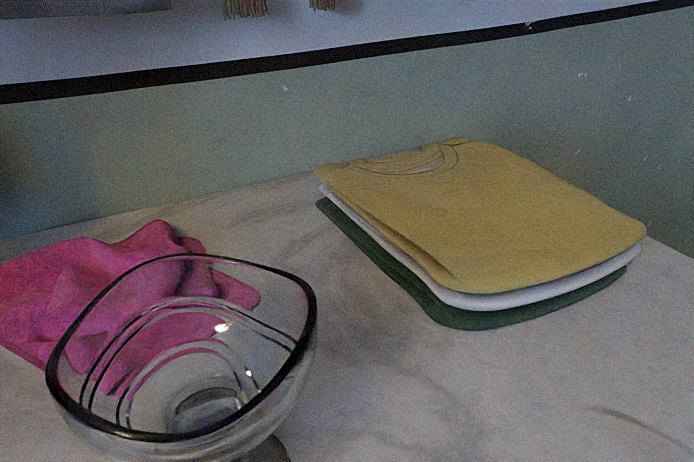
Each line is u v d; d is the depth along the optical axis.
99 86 0.489
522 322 0.403
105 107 0.499
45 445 0.318
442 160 0.539
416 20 0.612
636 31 0.796
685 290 0.437
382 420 0.328
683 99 0.930
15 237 0.509
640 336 0.392
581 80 0.790
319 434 0.320
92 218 0.541
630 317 0.409
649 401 0.342
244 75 0.546
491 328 0.386
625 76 0.832
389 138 0.672
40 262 0.433
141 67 0.498
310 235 0.509
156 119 0.525
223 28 0.516
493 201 0.450
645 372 0.363
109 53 0.481
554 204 0.438
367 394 0.345
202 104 0.539
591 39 0.760
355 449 0.311
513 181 0.477
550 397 0.344
